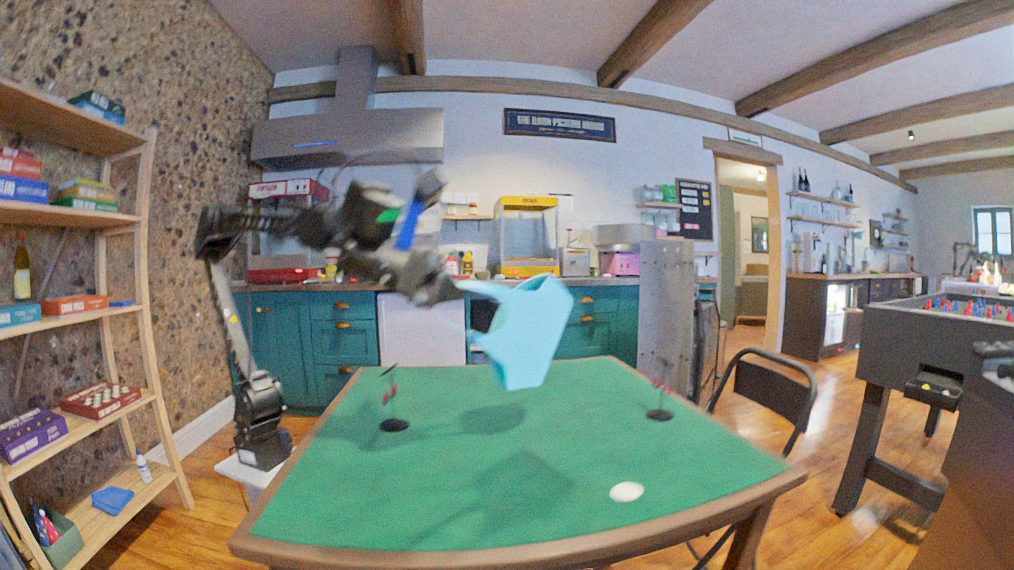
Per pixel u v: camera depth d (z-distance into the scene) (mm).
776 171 3416
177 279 1575
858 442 924
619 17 2120
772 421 1954
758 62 2364
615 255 2636
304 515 361
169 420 1360
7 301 389
